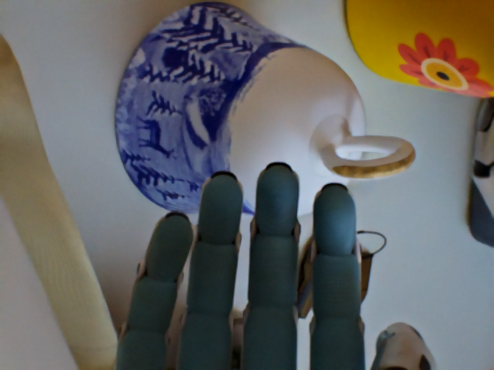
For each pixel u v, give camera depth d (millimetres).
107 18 371
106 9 370
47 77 360
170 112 367
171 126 368
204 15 388
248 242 451
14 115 312
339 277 295
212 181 285
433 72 431
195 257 296
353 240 295
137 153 383
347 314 295
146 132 376
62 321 358
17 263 74
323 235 293
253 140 345
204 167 362
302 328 491
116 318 409
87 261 333
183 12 389
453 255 566
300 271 480
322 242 295
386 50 443
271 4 425
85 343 358
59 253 337
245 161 348
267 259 299
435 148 530
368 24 443
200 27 381
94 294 340
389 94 493
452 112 532
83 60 368
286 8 432
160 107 370
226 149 351
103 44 373
